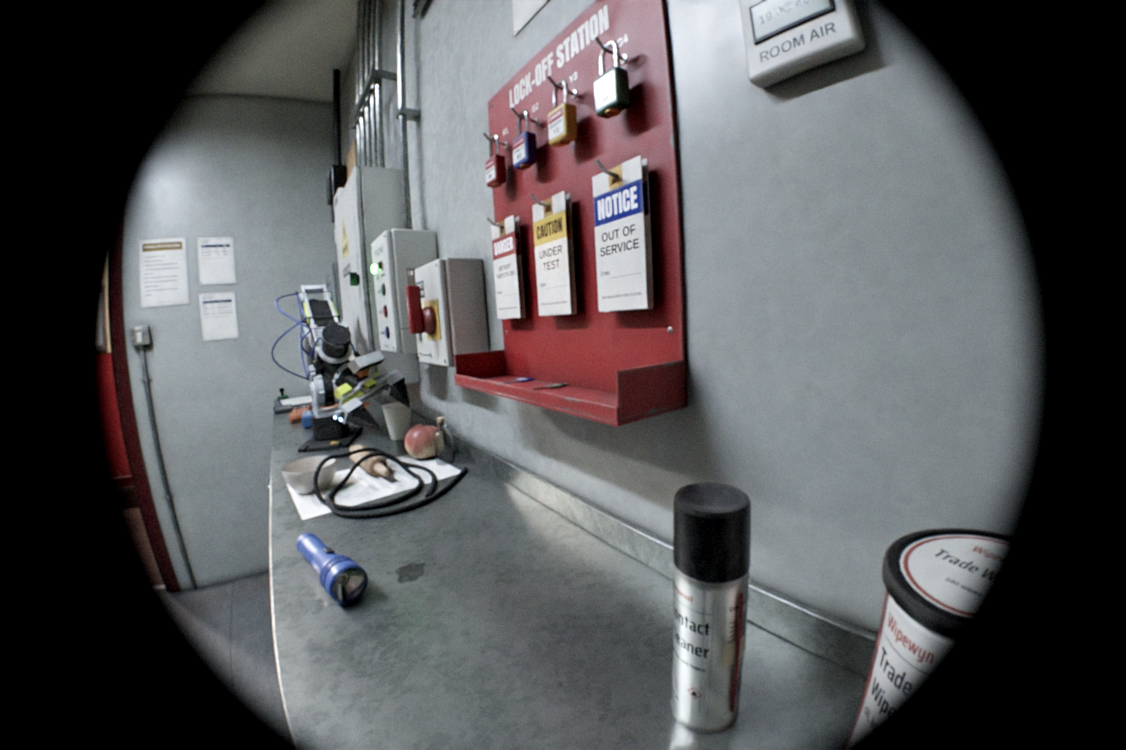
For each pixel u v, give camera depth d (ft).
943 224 0.770
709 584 0.817
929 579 0.570
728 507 0.809
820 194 0.972
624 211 1.402
